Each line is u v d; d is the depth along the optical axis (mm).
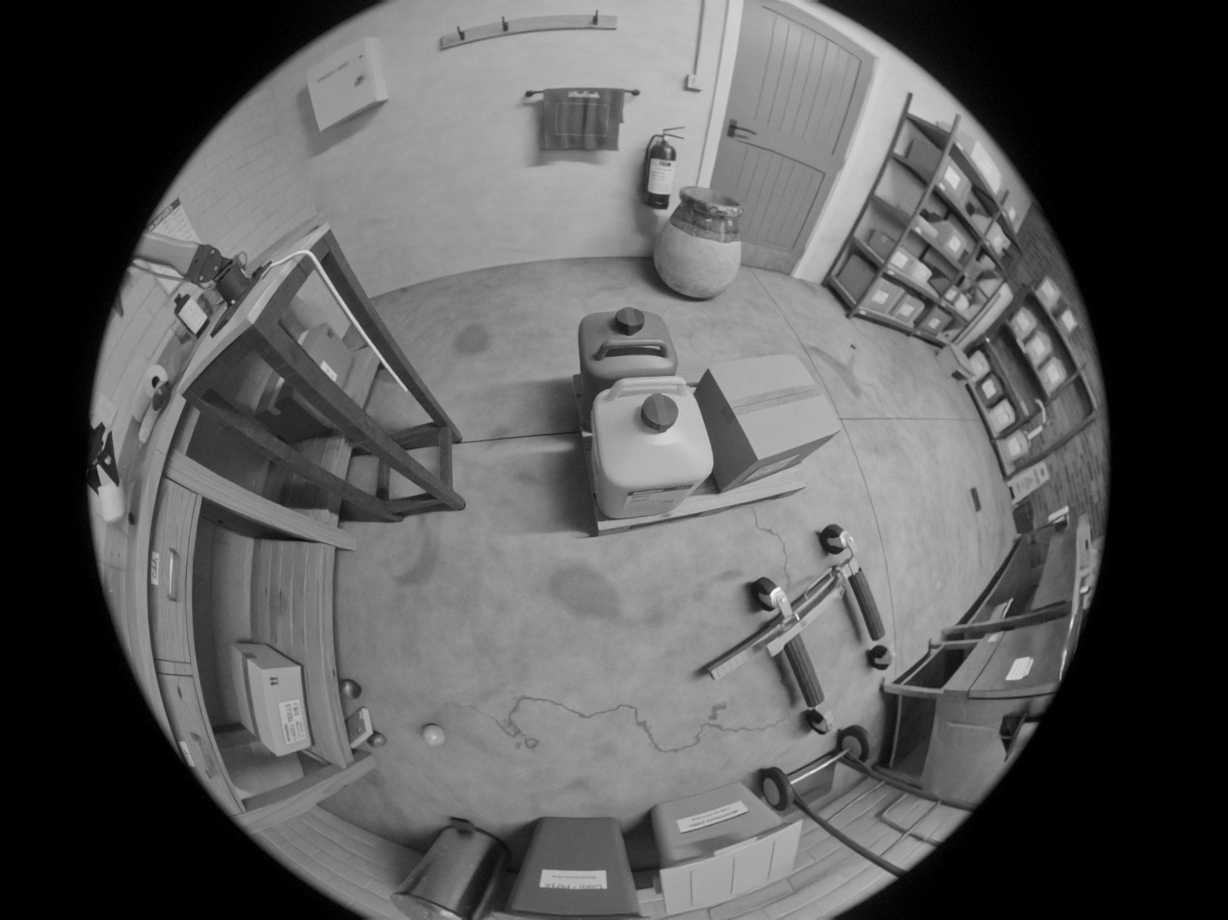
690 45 366
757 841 262
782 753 629
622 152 1028
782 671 777
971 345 1320
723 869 218
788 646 725
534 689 769
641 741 697
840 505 1031
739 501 914
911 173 566
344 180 753
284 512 579
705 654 821
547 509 1014
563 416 1165
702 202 972
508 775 620
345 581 860
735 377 768
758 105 642
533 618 866
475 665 789
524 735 696
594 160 1069
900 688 567
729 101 661
